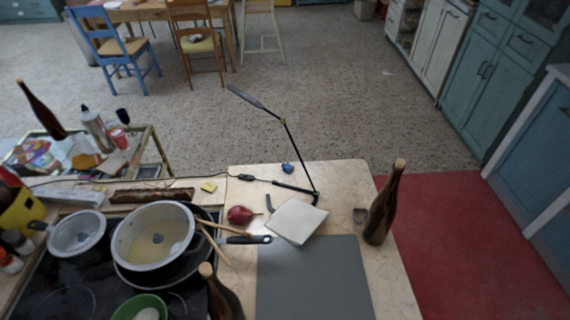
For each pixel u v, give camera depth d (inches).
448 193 84.45
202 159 96.56
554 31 63.63
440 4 104.03
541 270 68.12
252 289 33.56
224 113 114.31
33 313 32.97
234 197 42.95
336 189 43.58
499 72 80.19
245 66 140.79
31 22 186.38
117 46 117.54
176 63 144.54
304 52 149.87
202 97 122.62
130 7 114.26
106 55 113.47
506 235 74.64
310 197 42.64
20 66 146.00
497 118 81.88
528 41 70.24
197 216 40.39
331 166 46.91
